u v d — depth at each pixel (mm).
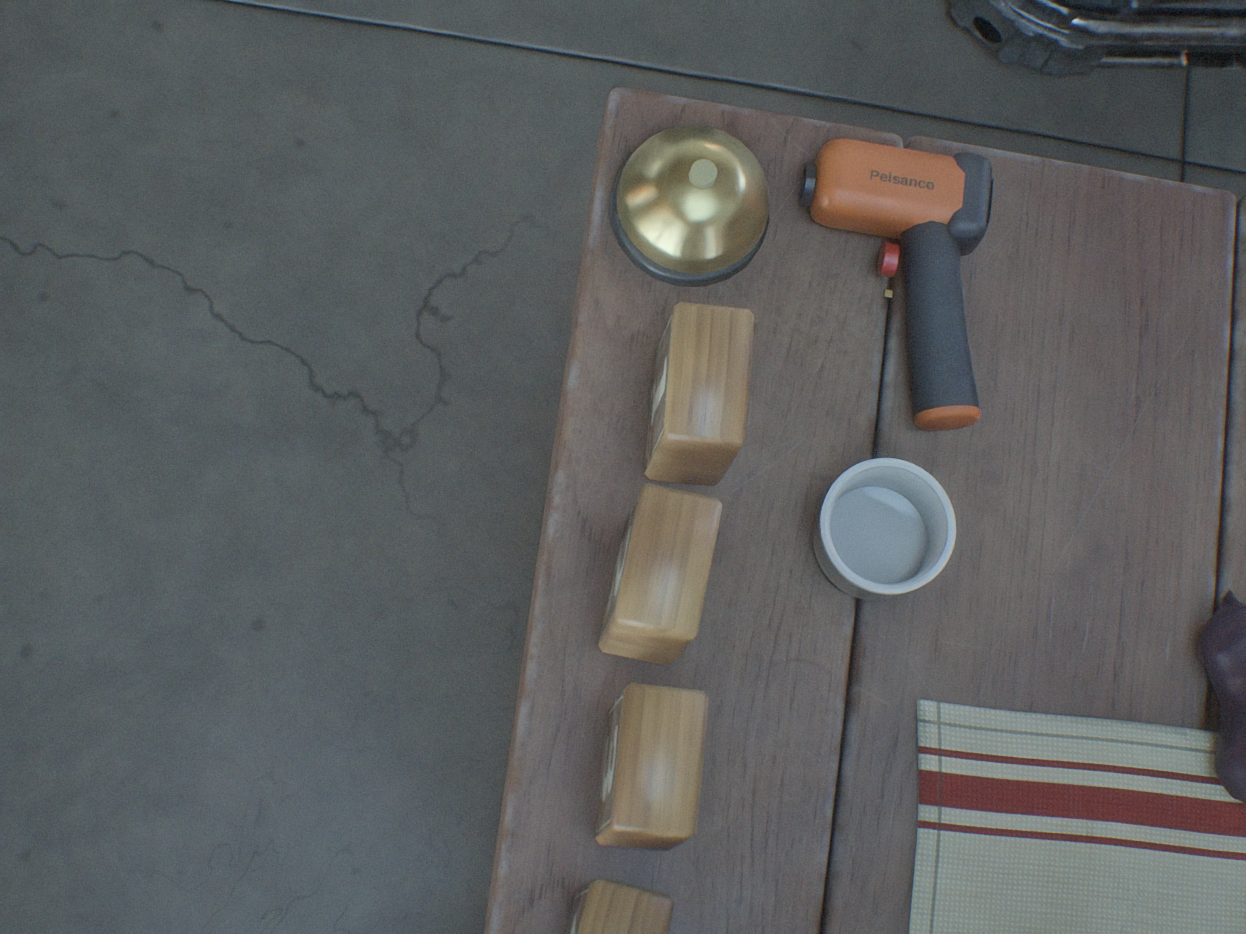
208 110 2138
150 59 2145
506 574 2051
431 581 2041
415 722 2005
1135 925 1124
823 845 1120
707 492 1162
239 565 2024
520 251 2136
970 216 1176
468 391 2094
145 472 2036
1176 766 1148
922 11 2255
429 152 2153
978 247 1216
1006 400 1194
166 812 1957
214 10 2167
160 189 2112
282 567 2028
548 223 2147
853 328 1195
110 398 2051
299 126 2144
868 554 1156
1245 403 1210
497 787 1998
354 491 2055
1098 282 1219
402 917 1957
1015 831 1130
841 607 1153
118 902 1930
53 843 1937
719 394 1082
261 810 1968
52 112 2119
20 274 2073
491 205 2145
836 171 1176
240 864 1953
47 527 2013
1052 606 1166
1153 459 1195
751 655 1141
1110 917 1124
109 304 2075
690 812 1026
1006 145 2226
